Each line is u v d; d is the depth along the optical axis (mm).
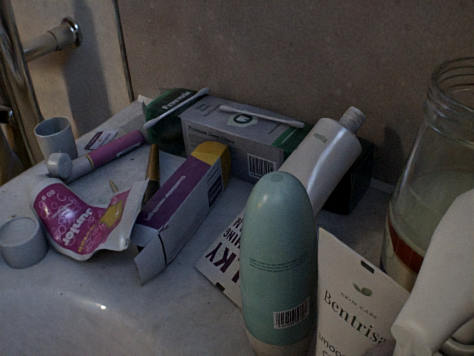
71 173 418
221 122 406
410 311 89
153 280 333
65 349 328
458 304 86
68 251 345
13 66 513
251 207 220
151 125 408
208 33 431
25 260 343
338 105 385
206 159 380
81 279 336
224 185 401
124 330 310
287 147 373
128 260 349
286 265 224
